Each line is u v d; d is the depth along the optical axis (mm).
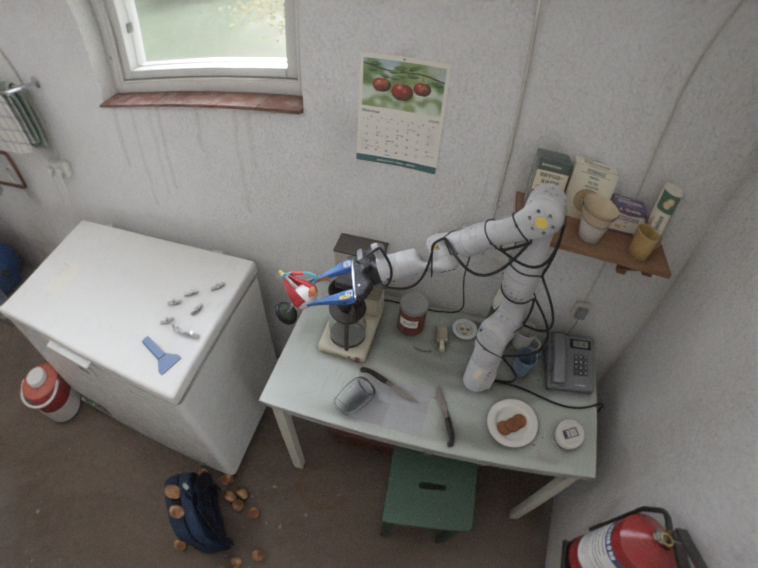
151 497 1652
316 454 1894
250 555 1519
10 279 2291
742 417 739
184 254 1586
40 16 1118
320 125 1198
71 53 1193
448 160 1163
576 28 785
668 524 763
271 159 1336
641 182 996
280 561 1512
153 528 1546
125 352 1253
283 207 1472
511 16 820
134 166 1534
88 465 1711
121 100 1318
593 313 1390
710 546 745
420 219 1341
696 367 937
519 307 1081
